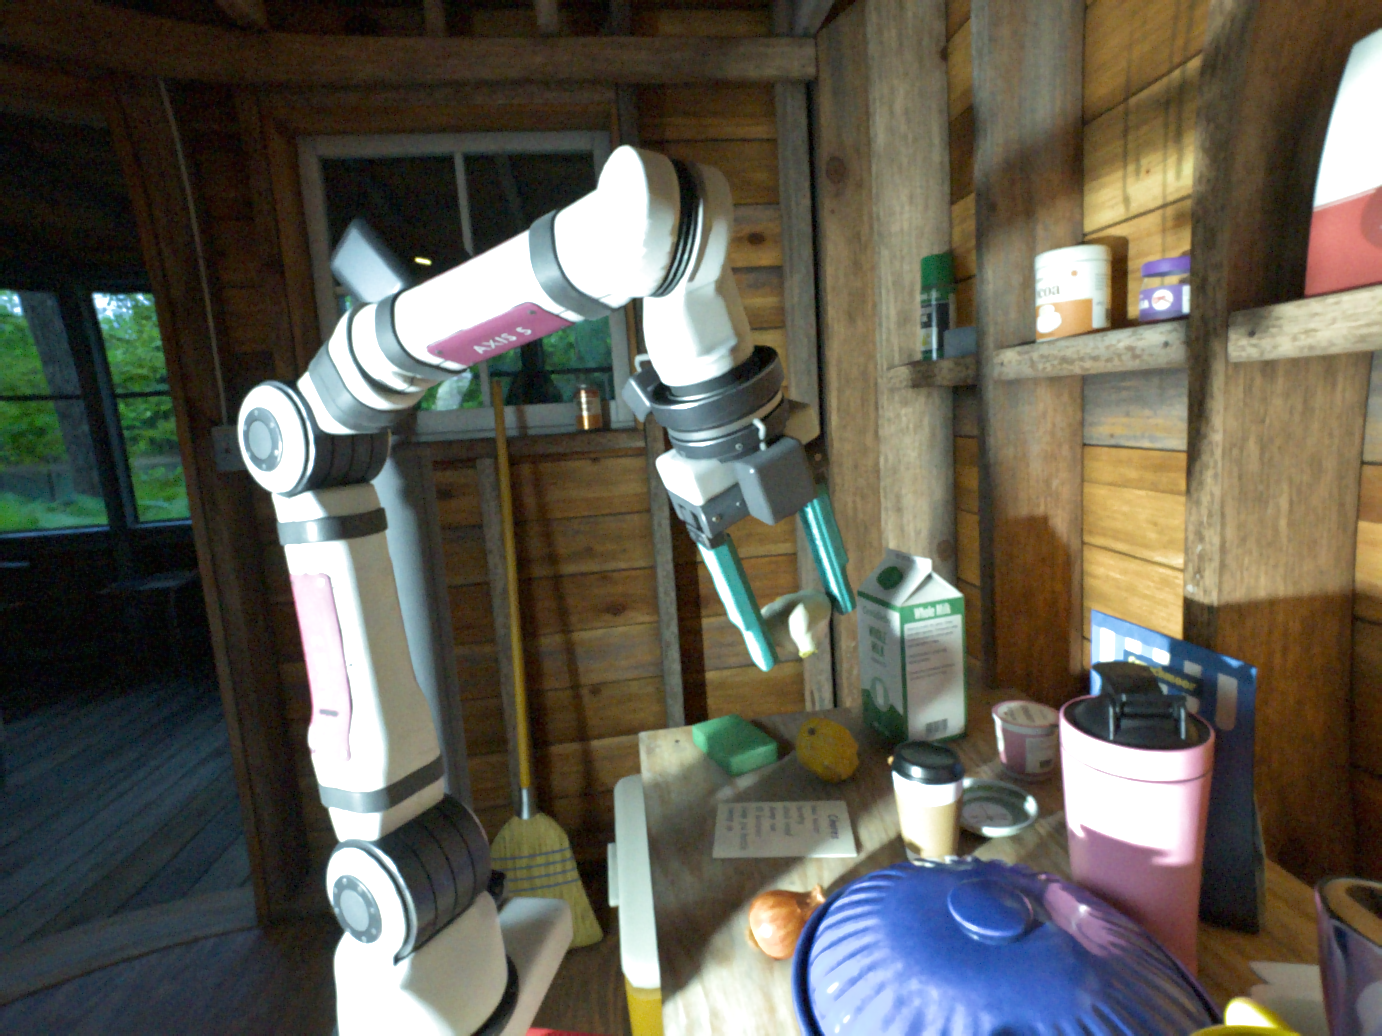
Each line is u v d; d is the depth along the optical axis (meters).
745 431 0.340
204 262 1.696
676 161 0.310
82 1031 1.639
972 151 1.342
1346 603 0.711
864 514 1.869
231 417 1.760
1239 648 0.701
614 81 1.675
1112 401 1.026
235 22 1.571
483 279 0.346
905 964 0.421
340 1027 0.471
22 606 4.068
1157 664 0.633
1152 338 0.744
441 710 0.564
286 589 1.876
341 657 0.448
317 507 0.440
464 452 1.750
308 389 0.426
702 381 0.337
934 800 0.644
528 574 1.959
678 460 0.362
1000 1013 0.384
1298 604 0.704
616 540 1.981
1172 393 0.914
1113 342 0.802
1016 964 0.410
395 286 0.464
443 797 0.501
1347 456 0.690
